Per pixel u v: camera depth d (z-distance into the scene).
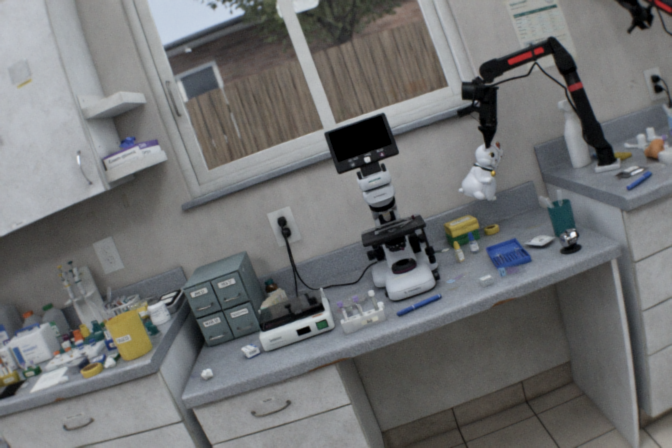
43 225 2.050
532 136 2.065
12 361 1.844
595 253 1.503
